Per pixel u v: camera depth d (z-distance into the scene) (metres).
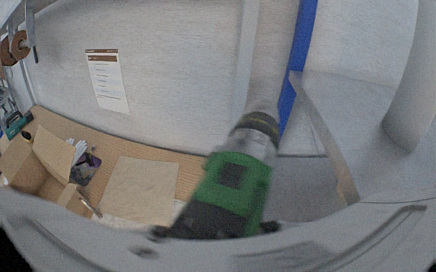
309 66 0.495
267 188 0.110
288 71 0.453
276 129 0.169
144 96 0.597
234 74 0.529
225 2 0.424
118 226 0.337
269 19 0.438
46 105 0.736
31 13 0.156
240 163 0.113
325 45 0.456
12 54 0.156
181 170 0.612
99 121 0.704
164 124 0.657
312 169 0.601
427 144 0.165
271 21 0.441
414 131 0.150
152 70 0.541
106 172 0.512
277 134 0.165
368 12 0.377
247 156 0.117
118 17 0.449
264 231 0.085
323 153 0.687
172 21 0.457
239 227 0.073
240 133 0.150
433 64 0.108
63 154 0.325
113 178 0.495
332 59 0.475
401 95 0.182
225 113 0.605
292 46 0.432
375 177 0.134
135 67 0.539
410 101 0.159
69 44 0.498
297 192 0.506
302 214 0.425
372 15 0.379
